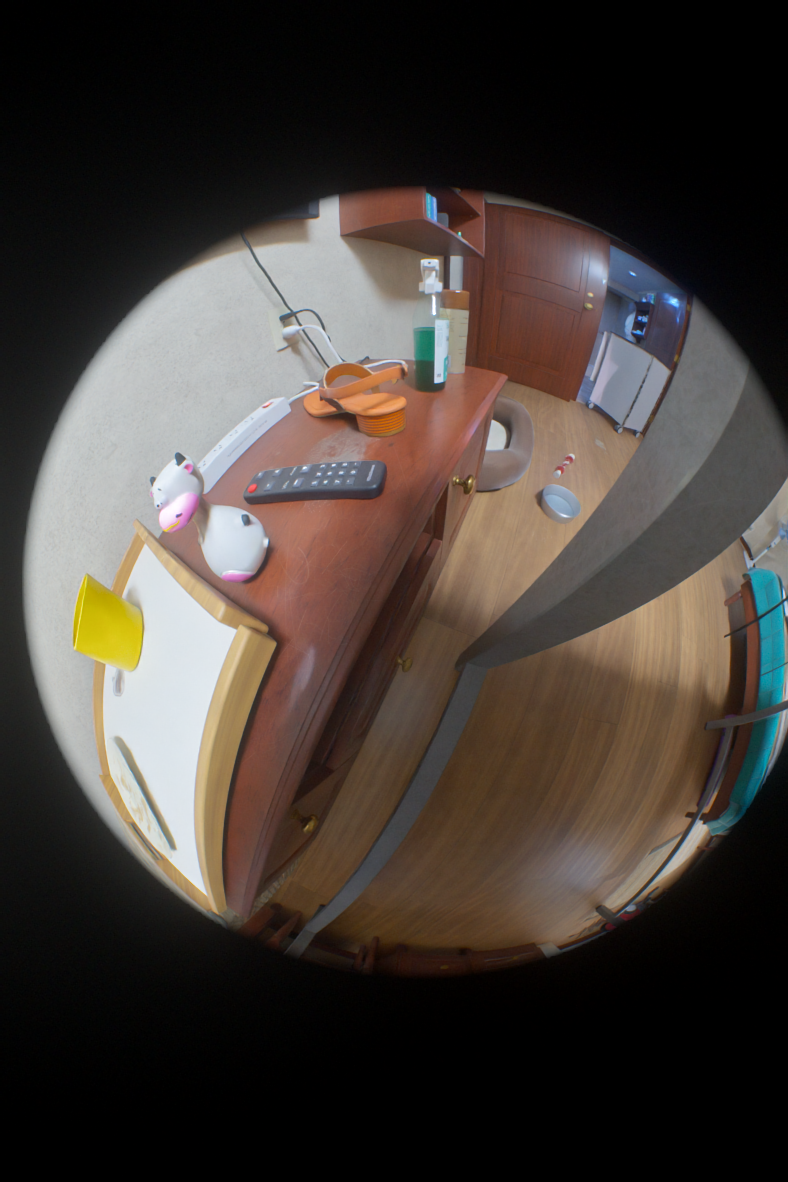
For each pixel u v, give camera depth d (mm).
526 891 227
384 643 393
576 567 115
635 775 408
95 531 92
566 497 848
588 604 115
